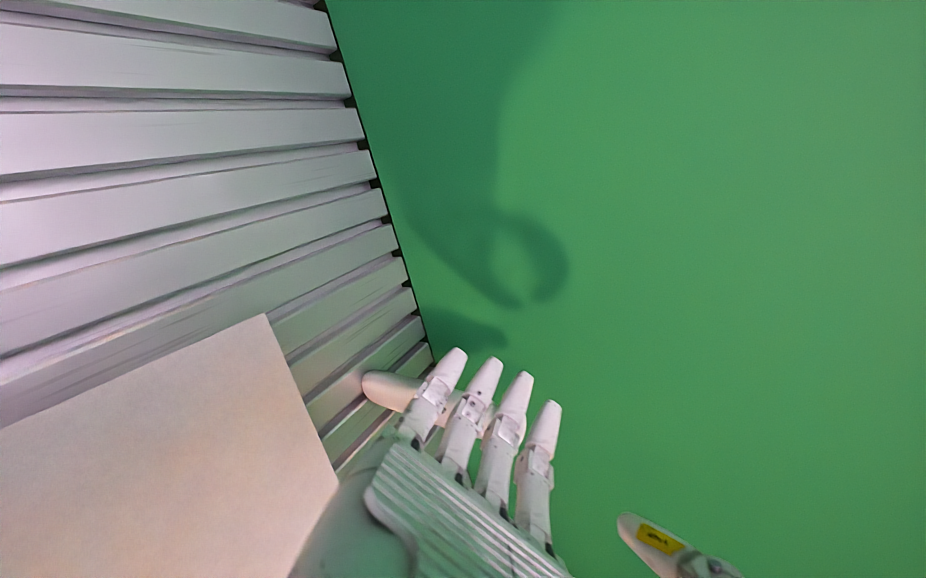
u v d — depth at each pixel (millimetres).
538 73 187
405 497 71
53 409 139
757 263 170
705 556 99
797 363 179
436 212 267
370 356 279
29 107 140
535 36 180
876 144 133
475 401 160
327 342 246
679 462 244
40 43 135
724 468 227
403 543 61
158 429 167
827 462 192
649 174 179
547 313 251
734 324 187
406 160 261
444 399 150
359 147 426
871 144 134
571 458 303
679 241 185
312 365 236
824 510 204
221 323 189
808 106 139
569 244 219
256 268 215
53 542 139
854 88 131
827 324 166
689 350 207
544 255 232
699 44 148
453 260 278
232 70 192
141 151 160
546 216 219
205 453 183
